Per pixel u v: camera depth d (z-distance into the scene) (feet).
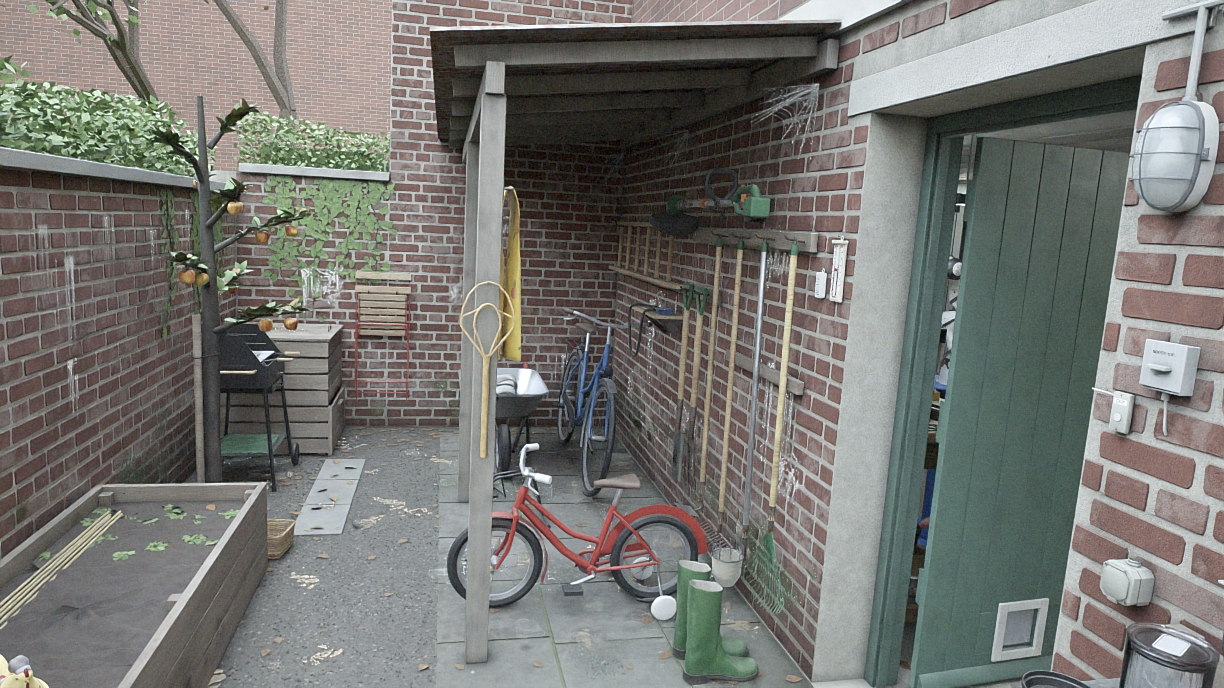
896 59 7.757
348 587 10.927
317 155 30.780
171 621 7.312
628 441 18.355
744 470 11.362
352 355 18.789
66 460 9.939
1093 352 9.071
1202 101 4.588
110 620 7.573
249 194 17.735
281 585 10.871
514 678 8.959
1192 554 4.576
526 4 18.336
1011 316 8.627
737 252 11.075
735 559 11.017
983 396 8.693
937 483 8.747
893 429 8.854
